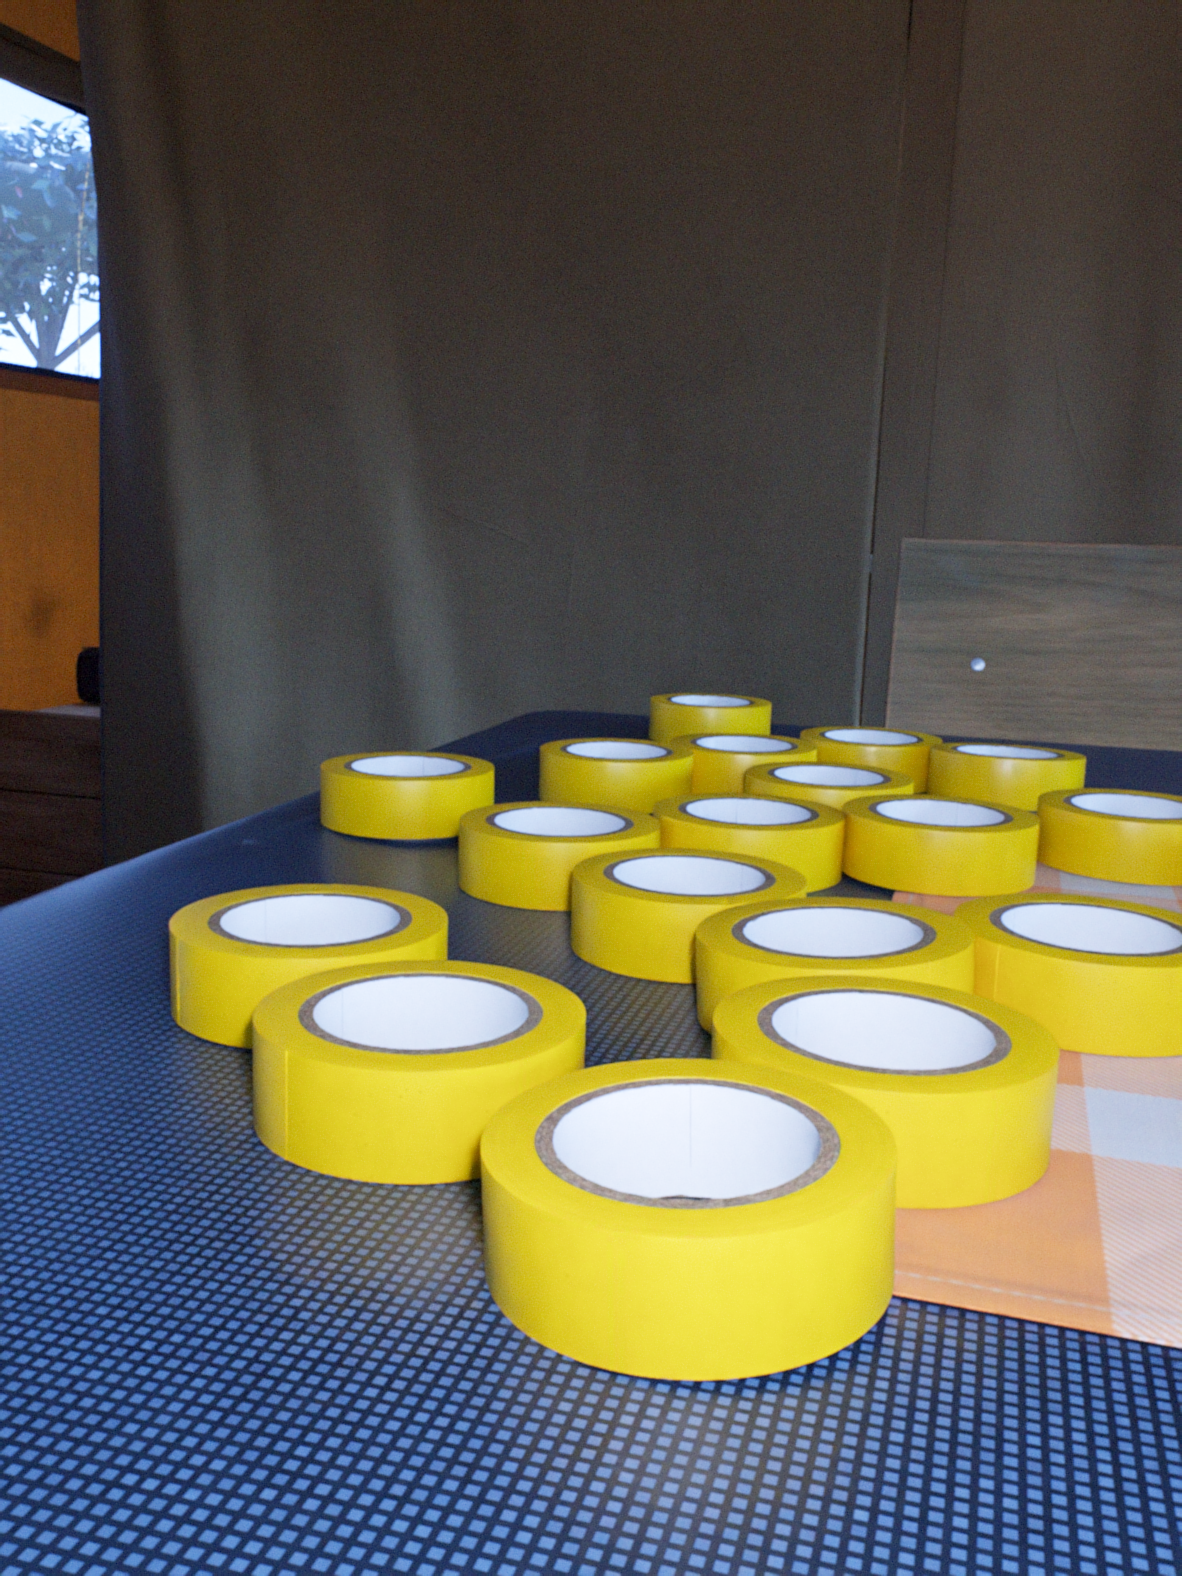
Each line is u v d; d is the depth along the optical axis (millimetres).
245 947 291
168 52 1729
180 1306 197
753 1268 180
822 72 1549
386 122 1739
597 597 1742
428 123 1716
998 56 1503
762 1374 185
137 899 387
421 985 278
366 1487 162
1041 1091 235
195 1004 294
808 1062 236
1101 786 620
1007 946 305
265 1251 211
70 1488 160
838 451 1612
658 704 693
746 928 319
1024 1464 170
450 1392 179
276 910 329
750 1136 224
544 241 1691
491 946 363
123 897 388
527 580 1767
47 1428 170
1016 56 1499
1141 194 1492
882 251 1563
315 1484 162
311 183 1748
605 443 1712
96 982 324
